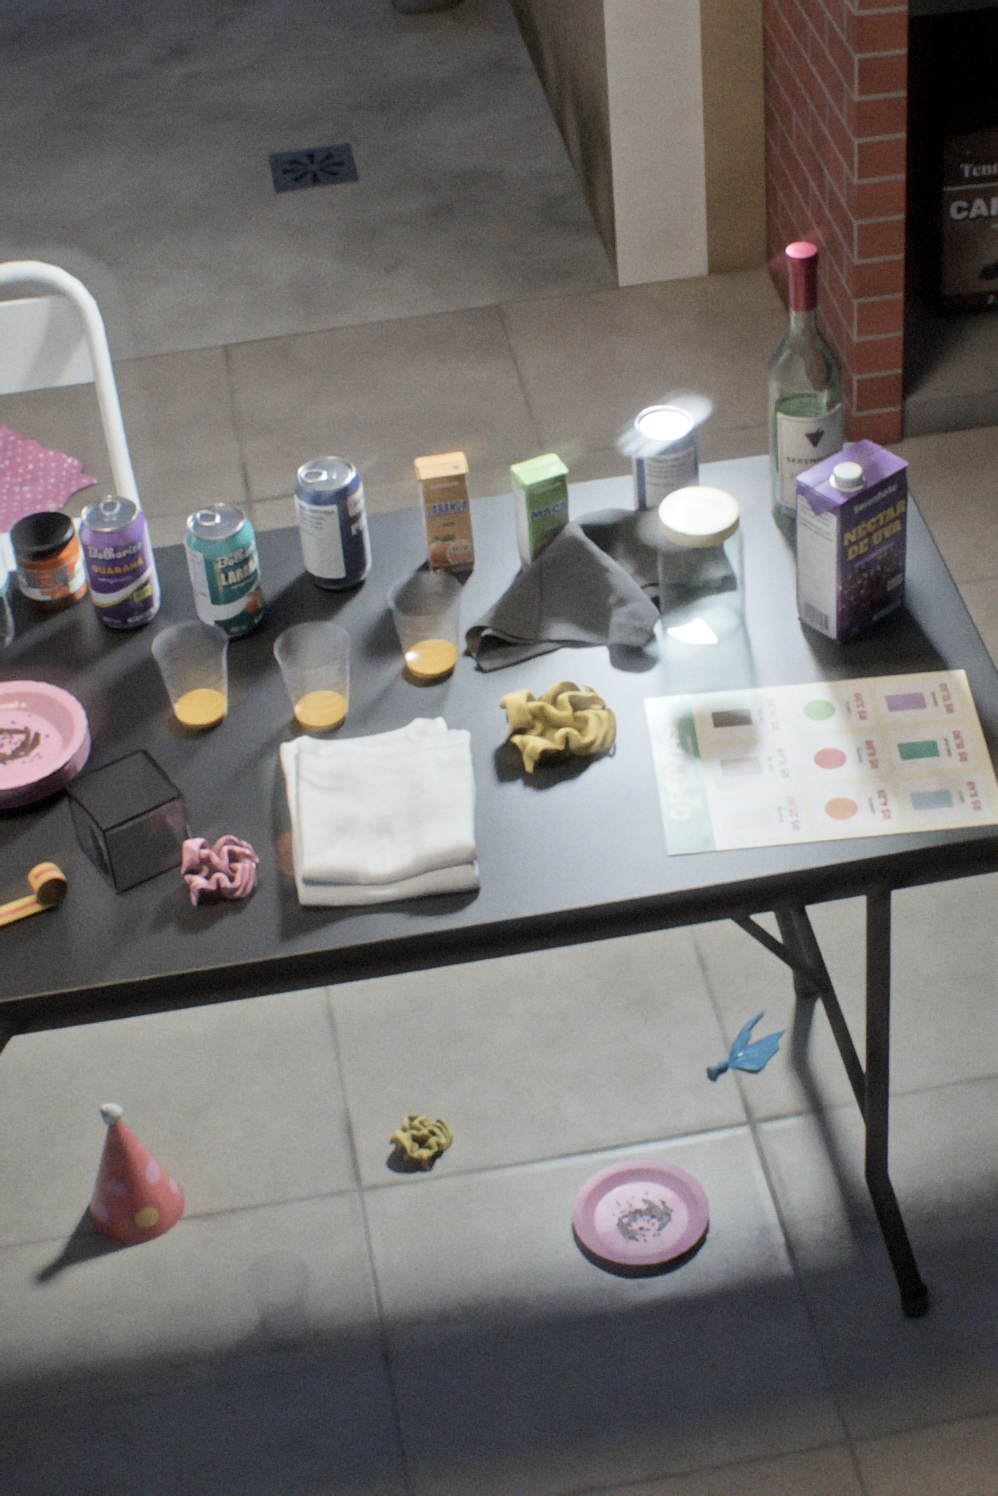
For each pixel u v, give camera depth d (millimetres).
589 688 2518
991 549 3890
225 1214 3008
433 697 2538
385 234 4658
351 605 2651
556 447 4136
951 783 2411
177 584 2691
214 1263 2953
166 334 4444
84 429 4239
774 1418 2763
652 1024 3207
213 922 2318
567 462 4104
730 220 4447
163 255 4644
